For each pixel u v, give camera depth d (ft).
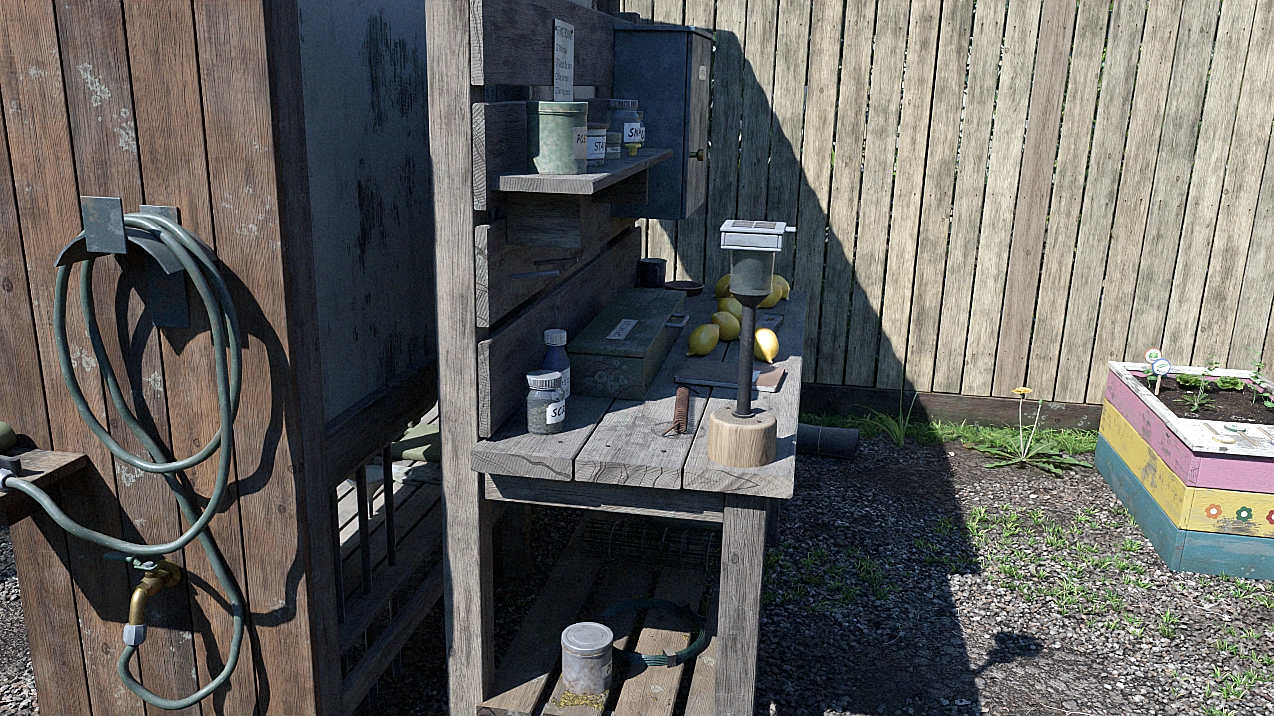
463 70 4.904
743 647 5.488
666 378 6.726
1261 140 12.199
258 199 4.577
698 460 5.250
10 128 4.705
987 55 12.488
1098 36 12.204
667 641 6.587
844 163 13.141
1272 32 11.868
